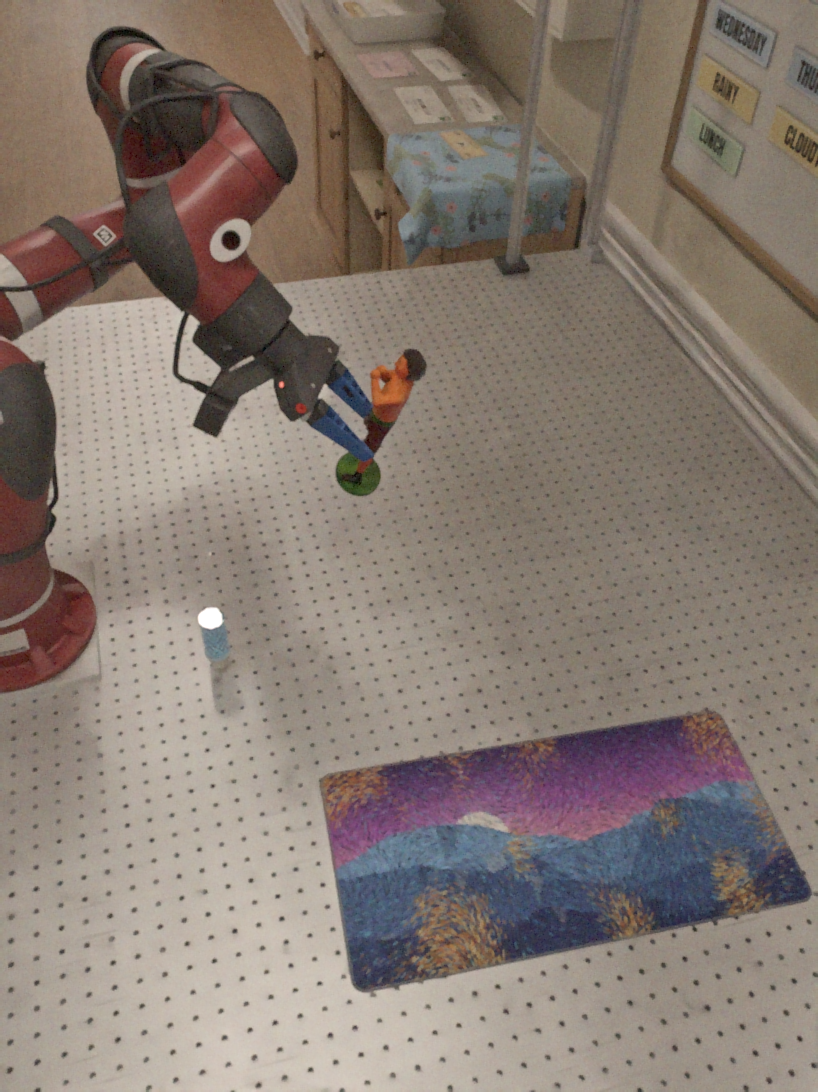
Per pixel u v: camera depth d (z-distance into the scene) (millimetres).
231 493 1469
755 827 1099
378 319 1827
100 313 1809
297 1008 945
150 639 1264
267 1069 906
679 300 1907
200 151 925
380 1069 909
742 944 1005
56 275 1138
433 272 1958
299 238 3640
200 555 1374
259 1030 930
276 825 1082
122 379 1665
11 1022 927
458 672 1243
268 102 969
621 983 972
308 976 967
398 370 999
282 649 1259
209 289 934
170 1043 919
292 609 1309
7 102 4458
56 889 1022
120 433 1561
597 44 2091
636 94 1973
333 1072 906
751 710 1216
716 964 989
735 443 1597
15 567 1100
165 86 1035
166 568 1354
